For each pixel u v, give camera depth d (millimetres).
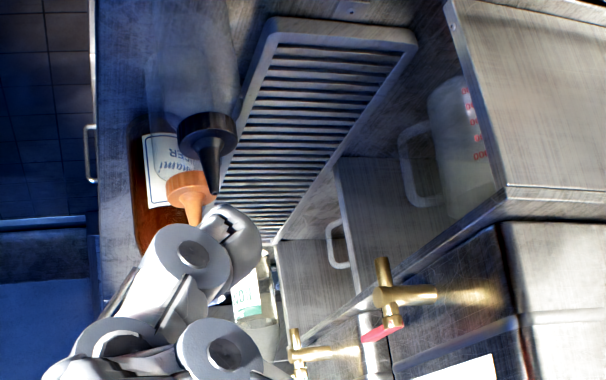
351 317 759
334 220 945
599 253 476
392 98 607
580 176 443
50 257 2559
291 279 998
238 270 134
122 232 886
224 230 134
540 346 444
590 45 480
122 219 839
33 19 1339
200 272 121
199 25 465
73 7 1323
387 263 553
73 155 2022
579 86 464
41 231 2571
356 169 730
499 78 442
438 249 525
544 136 441
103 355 97
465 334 516
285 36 463
